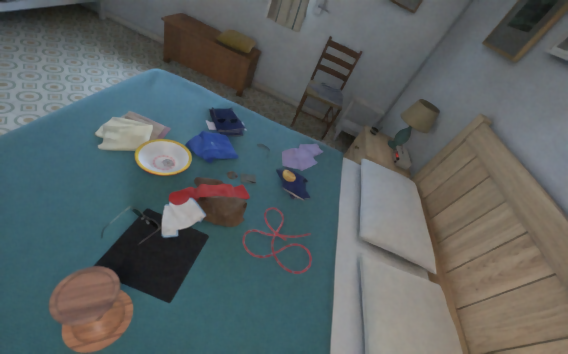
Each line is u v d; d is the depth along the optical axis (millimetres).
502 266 963
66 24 2597
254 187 1162
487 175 1204
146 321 677
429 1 2244
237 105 1583
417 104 1801
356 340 851
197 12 2745
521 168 1049
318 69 2837
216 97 1560
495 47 1575
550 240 844
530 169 1068
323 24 2545
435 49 2460
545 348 748
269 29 2689
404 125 2393
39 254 693
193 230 905
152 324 677
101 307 515
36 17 2489
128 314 669
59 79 2014
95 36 2640
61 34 2445
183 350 663
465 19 2150
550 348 738
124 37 2843
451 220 1295
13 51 2044
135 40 2886
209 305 759
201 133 1255
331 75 2846
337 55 2699
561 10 1225
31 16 2470
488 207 1126
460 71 1885
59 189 834
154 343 652
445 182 1458
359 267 1069
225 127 1324
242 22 2706
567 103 1039
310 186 1311
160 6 2793
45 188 820
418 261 1122
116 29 2902
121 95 1259
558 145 1003
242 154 1291
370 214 1179
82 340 599
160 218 891
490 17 1815
